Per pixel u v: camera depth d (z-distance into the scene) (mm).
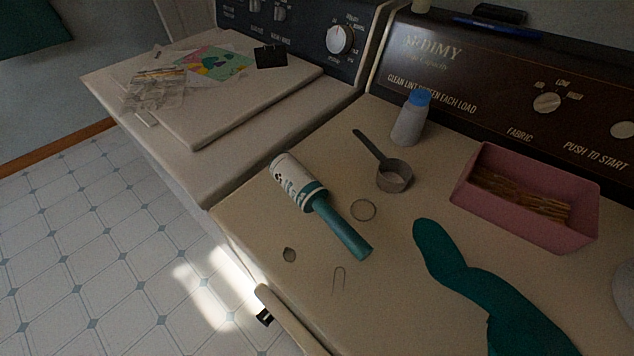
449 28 472
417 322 311
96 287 1220
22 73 1500
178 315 1136
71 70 1656
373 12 549
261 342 1065
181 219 1455
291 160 419
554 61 399
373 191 440
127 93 613
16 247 1361
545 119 431
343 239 350
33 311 1157
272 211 417
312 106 604
